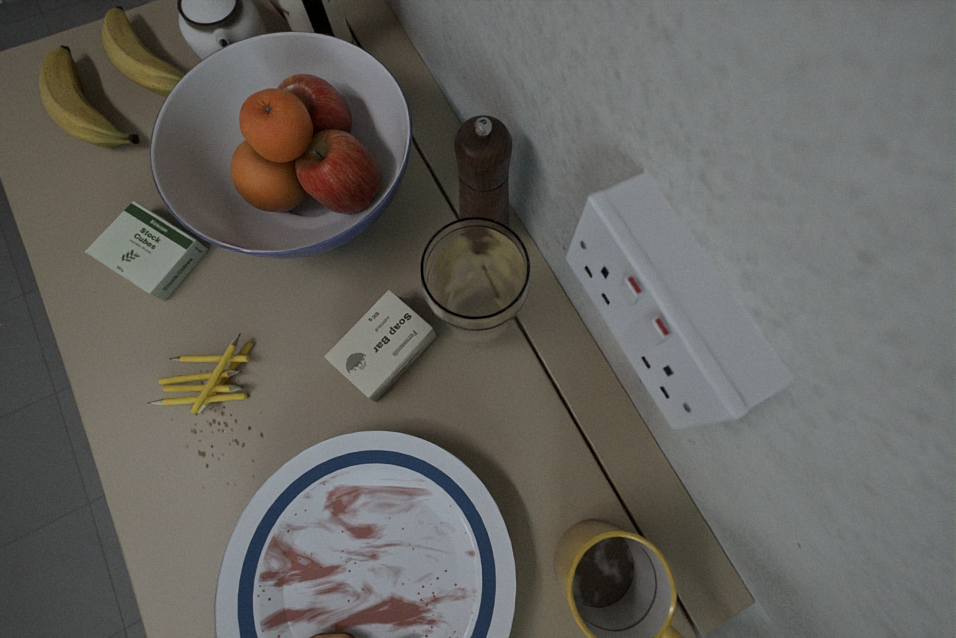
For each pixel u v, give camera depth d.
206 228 0.444
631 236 0.262
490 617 0.401
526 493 0.456
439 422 0.473
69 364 0.483
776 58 0.172
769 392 0.241
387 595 0.416
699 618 0.429
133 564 0.435
